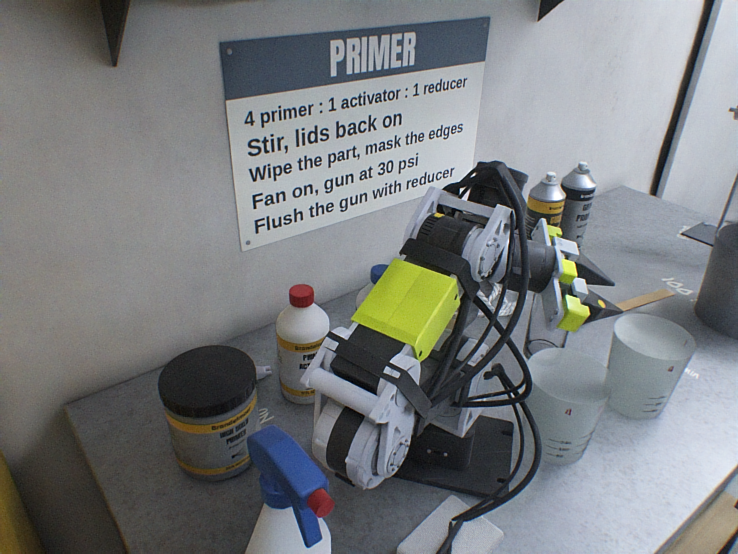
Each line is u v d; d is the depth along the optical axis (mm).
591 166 1414
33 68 618
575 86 1233
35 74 621
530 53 1099
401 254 553
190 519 656
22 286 706
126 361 841
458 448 691
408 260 544
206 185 800
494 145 1150
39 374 768
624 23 1245
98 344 802
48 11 604
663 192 1642
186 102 734
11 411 766
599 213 1392
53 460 837
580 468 731
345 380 480
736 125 1759
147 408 803
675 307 1051
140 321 828
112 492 684
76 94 653
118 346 823
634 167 1554
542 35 1098
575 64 1200
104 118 682
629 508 682
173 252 813
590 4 1147
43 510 863
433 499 686
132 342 834
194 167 778
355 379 512
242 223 861
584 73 1233
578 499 691
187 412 638
